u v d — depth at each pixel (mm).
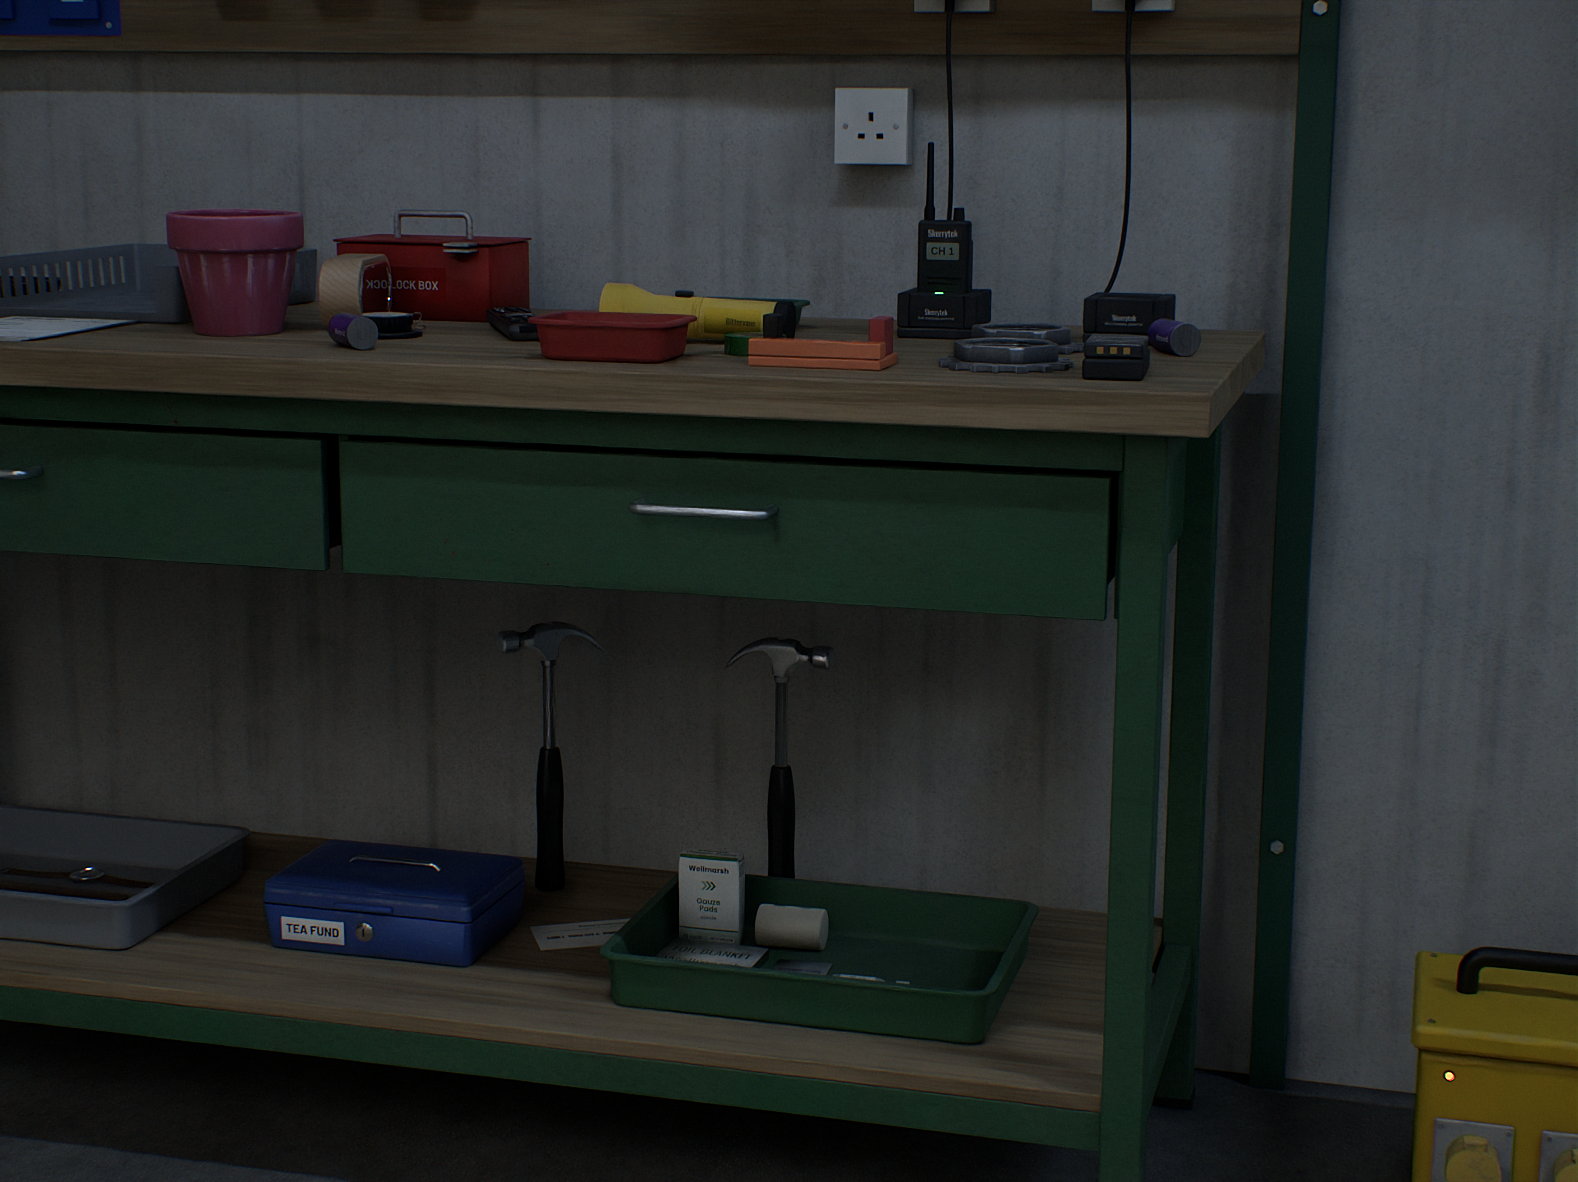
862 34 2750
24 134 3102
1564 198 2617
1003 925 2666
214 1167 2627
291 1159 2647
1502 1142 2439
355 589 3098
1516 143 2619
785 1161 2649
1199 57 2691
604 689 3031
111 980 2575
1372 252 2681
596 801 3063
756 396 2207
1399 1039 2841
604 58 2876
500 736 3082
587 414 2303
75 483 2450
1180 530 2640
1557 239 2627
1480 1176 2413
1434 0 2614
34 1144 2683
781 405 2203
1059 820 2903
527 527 2326
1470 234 2650
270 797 3190
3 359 2411
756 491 2256
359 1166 2630
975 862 2942
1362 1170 2641
